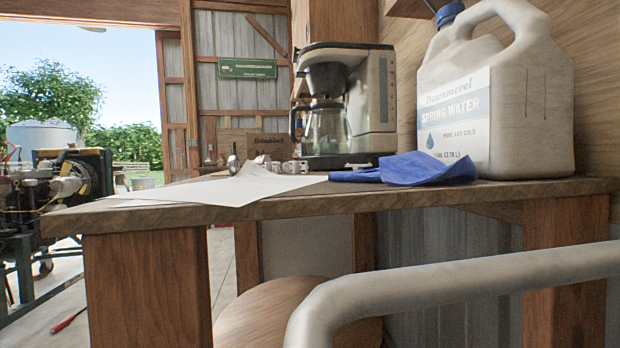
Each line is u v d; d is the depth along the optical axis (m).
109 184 2.072
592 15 0.317
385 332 1.063
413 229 0.837
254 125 3.820
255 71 3.747
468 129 0.330
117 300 0.202
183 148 3.680
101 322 0.201
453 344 0.668
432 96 0.404
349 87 0.780
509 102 0.283
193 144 3.453
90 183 1.952
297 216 0.223
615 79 0.298
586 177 0.307
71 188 1.702
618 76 0.296
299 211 0.223
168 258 0.208
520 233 0.473
